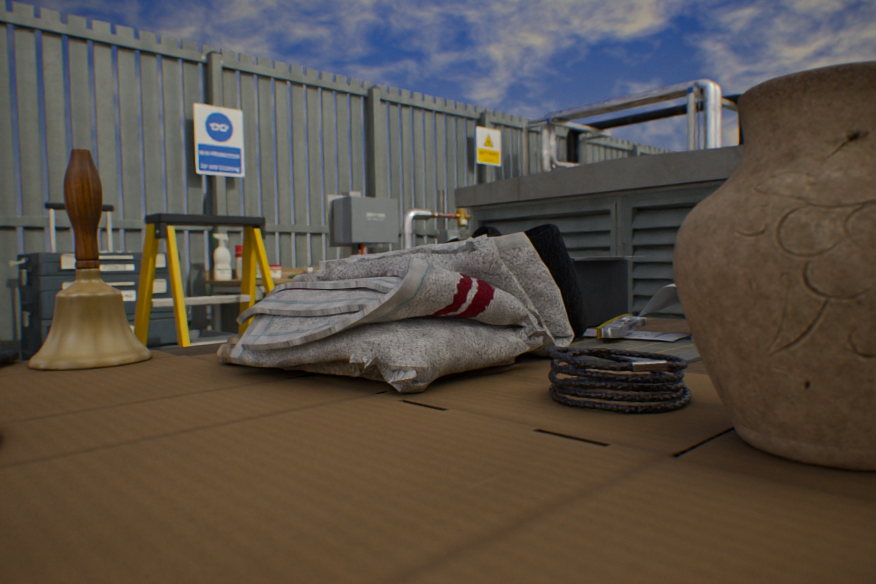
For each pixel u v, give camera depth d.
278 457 0.233
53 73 3.277
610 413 0.289
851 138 0.202
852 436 0.200
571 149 6.028
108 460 0.233
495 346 0.385
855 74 0.199
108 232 3.048
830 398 0.197
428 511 0.179
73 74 3.340
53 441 0.261
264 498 0.192
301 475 0.212
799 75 0.207
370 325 0.363
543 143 5.507
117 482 0.209
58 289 2.511
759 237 0.198
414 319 0.368
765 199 0.202
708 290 0.216
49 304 2.488
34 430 0.279
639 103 4.952
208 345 0.597
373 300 0.370
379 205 1.856
